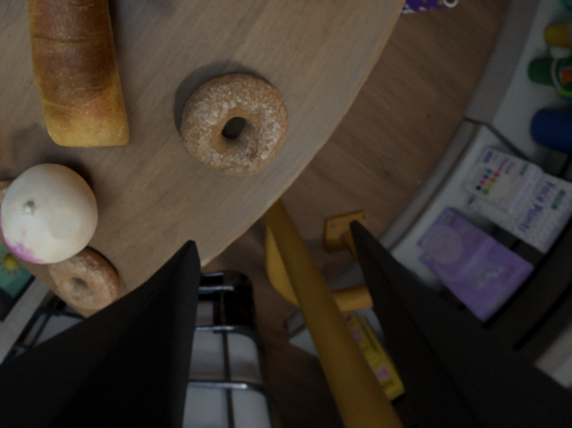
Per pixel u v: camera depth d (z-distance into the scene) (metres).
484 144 0.565
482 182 0.504
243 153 0.159
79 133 0.170
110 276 0.177
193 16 0.200
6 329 0.274
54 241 0.134
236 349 0.517
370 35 0.163
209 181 0.183
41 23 0.175
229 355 0.499
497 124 0.543
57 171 0.181
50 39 0.173
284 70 0.179
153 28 0.207
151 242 0.187
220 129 0.167
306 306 0.276
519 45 0.556
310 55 0.175
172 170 0.191
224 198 0.178
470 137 0.617
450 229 0.514
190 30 0.200
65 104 0.168
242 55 0.188
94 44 0.174
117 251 0.193
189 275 0.058
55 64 0.168
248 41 0.188
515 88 0.531
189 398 0.387
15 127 0.231
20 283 0.365
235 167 0.159
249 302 0.774
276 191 0.168
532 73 0.496
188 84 0.196
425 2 0.295
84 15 0.174
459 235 0.473
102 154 0.207
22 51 0.235
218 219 0.177
